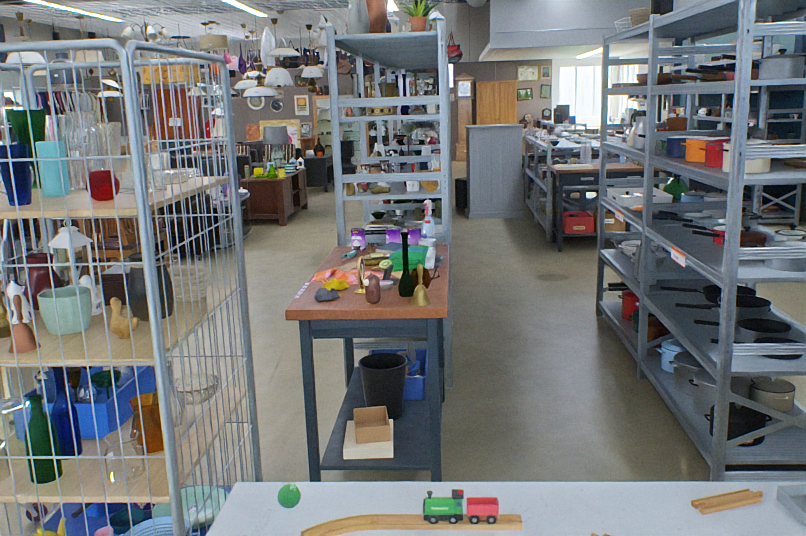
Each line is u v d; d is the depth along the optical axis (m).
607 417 3.718
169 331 1.912
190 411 2.472
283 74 10.552
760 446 3.110
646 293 4.082
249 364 2.627
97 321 2.199
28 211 1.790
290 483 1.702
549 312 5.543
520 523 1.494
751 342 3.256
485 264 7.203
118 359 1.861
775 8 3.283
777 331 3.375
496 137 9.693
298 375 4.437
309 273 7.079
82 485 2.009
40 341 2.026
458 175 15.526
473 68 18.645
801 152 2.698
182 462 1.991
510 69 18.596
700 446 3.180
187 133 19.110
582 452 3.365
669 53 3.816
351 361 3.945
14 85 15.920
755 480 2.989
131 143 1.714
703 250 3.351
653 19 3.759
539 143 8.800
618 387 4.091
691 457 3.284
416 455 2.965
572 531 1.477
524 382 4.208
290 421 3.799
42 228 2.586
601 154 5.126
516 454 3.367
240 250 2.538
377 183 4.591
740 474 2.988
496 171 9.789
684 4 3.535
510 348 4.783
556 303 5.775
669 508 1.547
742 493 1.572
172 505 1.915
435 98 3.837
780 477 2.980
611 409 3.810
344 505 1.601
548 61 18.499
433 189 4.060
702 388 3.382
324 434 3.637
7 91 15.882
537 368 4.417
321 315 2.722
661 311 3.753
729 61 9.336
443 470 3.245
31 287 2.301
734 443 2.968
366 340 5.042
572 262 7.160
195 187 2.133
